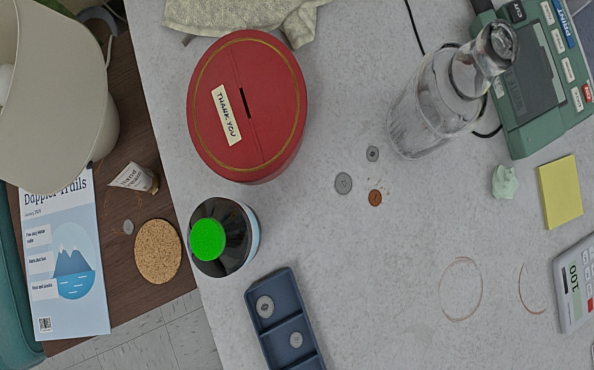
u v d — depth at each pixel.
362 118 0.548
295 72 0.487
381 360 0.533
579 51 0.508
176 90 0.558
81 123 0.532
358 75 0.551
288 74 0.487
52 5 0.842
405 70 0.549
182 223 0.549
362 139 0.547
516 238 0.534
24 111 0.418
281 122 0.485
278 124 0.485
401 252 0.539
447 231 0.538
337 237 0.542
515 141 0.507
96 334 0.750
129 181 0.660
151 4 0.565
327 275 0.540
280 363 0.534
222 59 0.491
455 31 0.549
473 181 0.539
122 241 0.761
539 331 0.526
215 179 0.550
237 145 0.485
